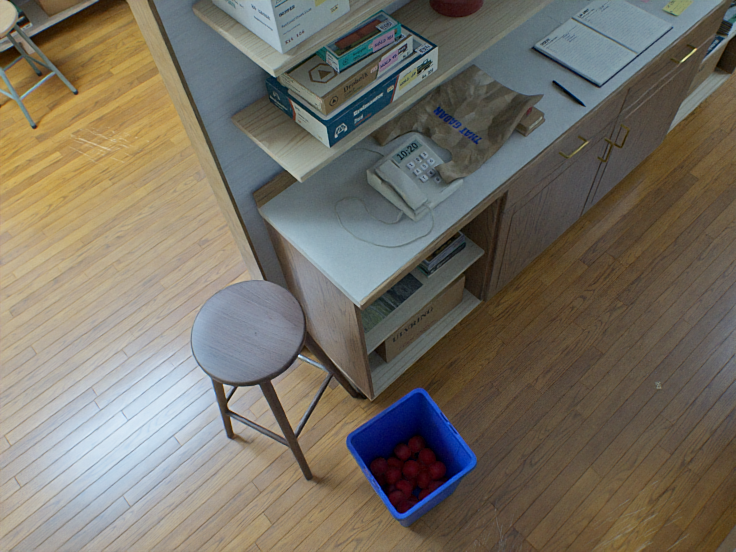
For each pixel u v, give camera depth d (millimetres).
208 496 2230
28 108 3319
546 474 2205
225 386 2443
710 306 2508
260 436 2332
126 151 3121
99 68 3455
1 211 2963
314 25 1155
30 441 2372
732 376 2354
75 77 3427
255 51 1153
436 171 1730
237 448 2314
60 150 3149
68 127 3230
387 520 2155
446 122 1872
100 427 2385
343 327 1890
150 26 1240
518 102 1871
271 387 1755
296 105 1405
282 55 1143
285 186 1770
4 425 2411
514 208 1989
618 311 2518
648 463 2207
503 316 2534
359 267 1630
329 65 1383
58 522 2213
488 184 1749
